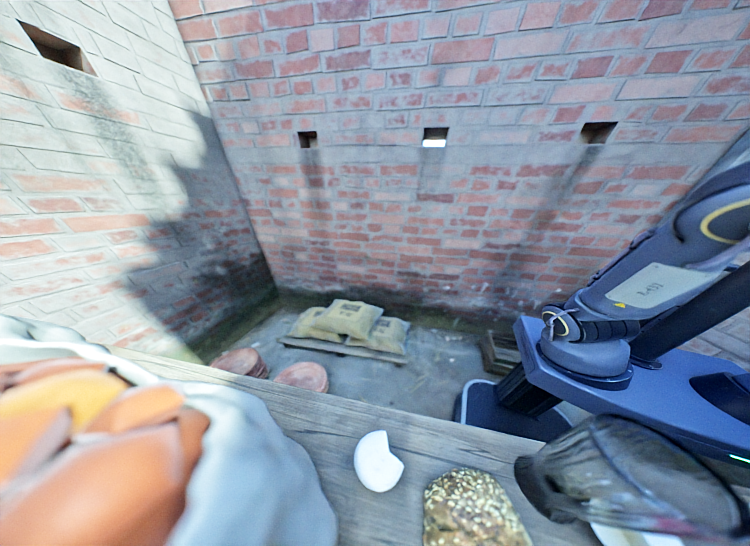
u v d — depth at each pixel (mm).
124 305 881
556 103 789
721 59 654
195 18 855
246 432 123
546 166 915
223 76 958
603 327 348
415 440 290
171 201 975
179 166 979
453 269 1351
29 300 657
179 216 1018
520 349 560
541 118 823
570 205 988
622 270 261
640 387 399
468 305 1517
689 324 384
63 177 676
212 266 1233
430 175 1034
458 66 784
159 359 414
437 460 268
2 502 94
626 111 766
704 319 369
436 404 1108
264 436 131
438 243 1257
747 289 326
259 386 363
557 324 395
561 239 1092
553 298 1328
